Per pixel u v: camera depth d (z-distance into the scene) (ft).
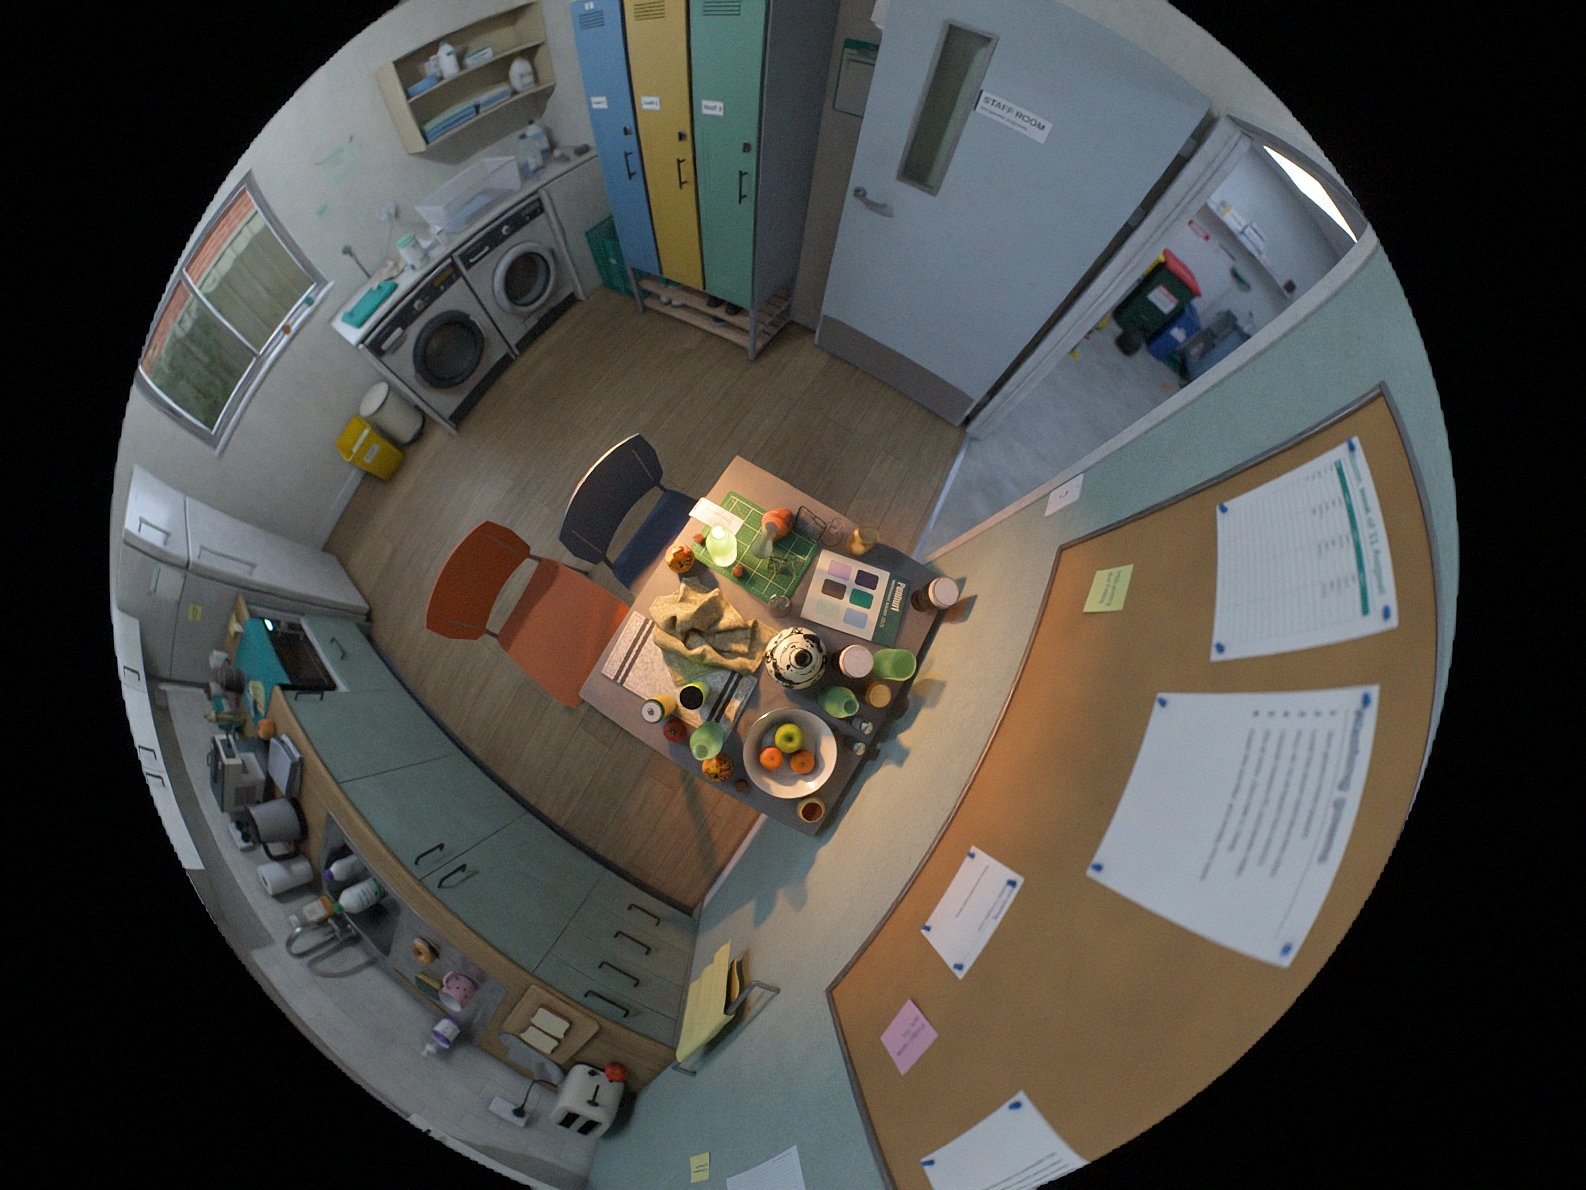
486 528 3.172
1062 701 1.470
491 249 4.433
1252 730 0.562
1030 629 2.095
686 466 6.245
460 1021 1.433
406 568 5.330
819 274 5.950
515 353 6.483
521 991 1.751
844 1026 1.081
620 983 2.394
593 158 4.988
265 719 1.829
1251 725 0.572
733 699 3.146
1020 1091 0.336
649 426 6.378
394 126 1.919
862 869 2.107
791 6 1.467
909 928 1.338
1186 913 0.432
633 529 5.910
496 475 5.923
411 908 1.790
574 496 3.195
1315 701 0.391
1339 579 0.407
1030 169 2.539
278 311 3.516
